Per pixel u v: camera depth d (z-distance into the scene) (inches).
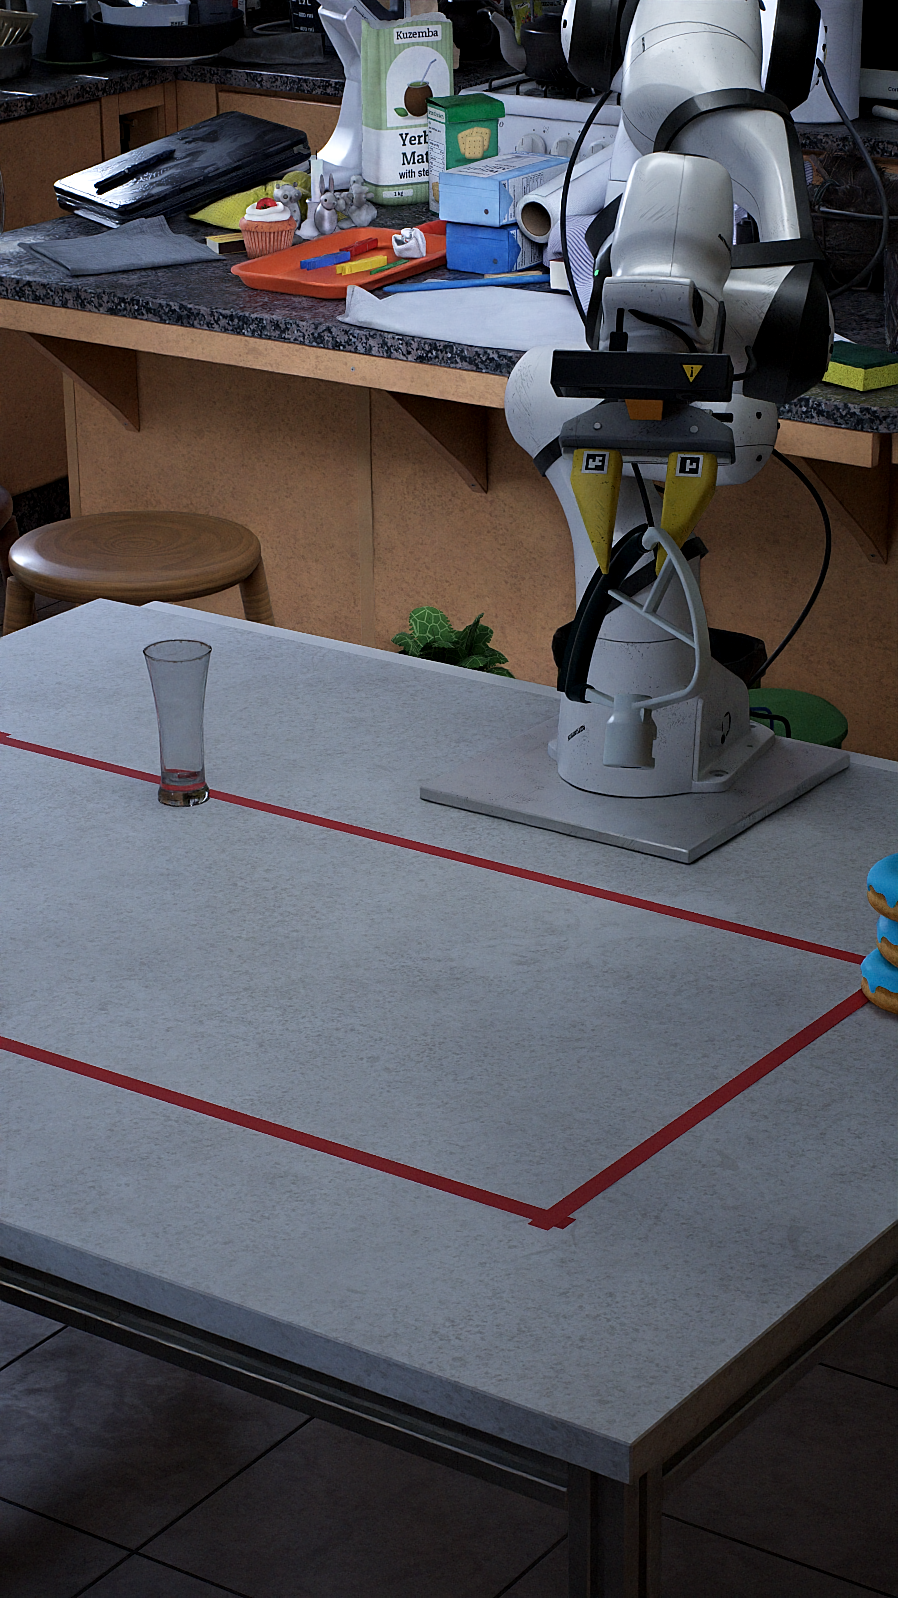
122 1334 90.89
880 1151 94.85
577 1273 88.64
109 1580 125.97
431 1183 93.39
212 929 109.94
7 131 228.69
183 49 237.51
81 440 185.04
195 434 180.29
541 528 169.35
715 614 165.03
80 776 123.07
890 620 159.54
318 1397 87.32
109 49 239.11
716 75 103.57
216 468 180.19
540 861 114.97
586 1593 83.84
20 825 118.67
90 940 109.25
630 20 108.34
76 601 152.81
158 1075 99.95
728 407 113.09
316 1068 100.24
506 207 167.05
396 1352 85.04
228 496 180.31
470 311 161.20
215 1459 133.52
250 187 184.52
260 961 107.52
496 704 129.70
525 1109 97.56
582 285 159.26
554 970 106.58
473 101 180.32
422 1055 100.97
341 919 110.57
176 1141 95.97
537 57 227.45
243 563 154.73
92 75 236.29
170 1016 103.77
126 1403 137.49
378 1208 92.10
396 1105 97.90
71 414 184.80
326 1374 86.81
